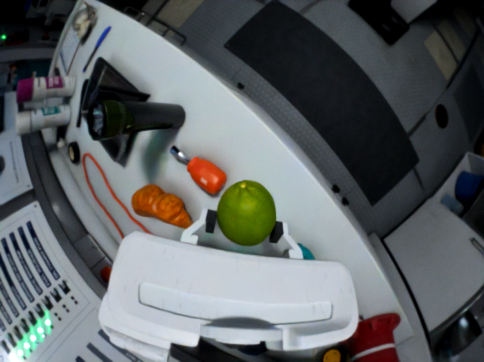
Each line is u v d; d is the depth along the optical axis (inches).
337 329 3.21
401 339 11.92
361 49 26.52
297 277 4.67
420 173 31.58
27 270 4.50
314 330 3.27
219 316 3.54
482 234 9.08
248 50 34.10
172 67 8.40
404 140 30.77
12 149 5.96
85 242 13.12
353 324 3.33
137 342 2.69
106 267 12.81
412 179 33.02
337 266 5.14
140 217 13.53
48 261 6.65
